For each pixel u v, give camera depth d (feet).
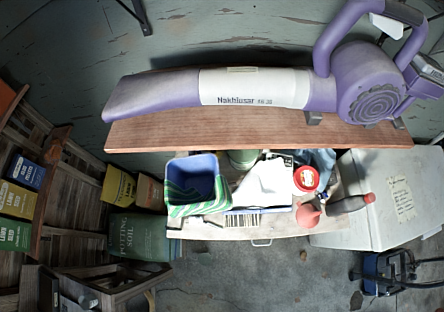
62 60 1.163
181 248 3.963
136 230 3.271
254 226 2.115
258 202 2.161
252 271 3.973
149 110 1.024
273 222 2.140
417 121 2.258
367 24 1.024
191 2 0.995
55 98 1.628
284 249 4.222
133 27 1.092
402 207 1.934
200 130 1.169
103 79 1.550
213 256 4.158
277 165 2.236
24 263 1.223
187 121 1.207
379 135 1.166
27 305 0.859
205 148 1.148
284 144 1.121
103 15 0.918
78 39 1.021
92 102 1.842
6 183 0.979
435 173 2.169
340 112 1.012
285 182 2.250
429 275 3.141
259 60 1.545
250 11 1.083
